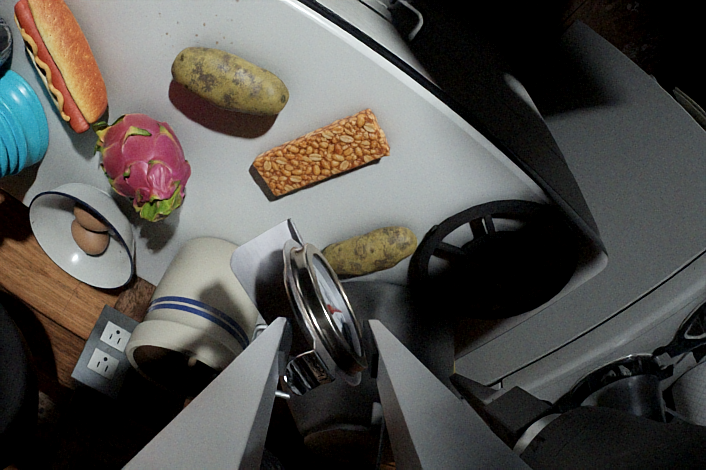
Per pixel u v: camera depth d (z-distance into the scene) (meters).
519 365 0.649
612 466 0.119
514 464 0.058
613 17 0.943
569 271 0.421
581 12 0.963
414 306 0.470
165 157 0.328
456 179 0.383
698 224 0.445
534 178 0.378
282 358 0.120
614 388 0.534
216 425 0.071
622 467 0.113
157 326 0.375
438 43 0.496
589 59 0.844
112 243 0.493
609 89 0.742
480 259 0.427
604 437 0.173
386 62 0.319
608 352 0.524
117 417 0.552
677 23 0.877
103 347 0.432
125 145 0.319
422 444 0.067
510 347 0.689
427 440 0.068
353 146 0.357
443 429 0.072
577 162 0.754
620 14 0.929
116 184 0.332
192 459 0.059
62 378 0.529
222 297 0.421
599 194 0.665
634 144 0.627
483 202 0.396
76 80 0.306
